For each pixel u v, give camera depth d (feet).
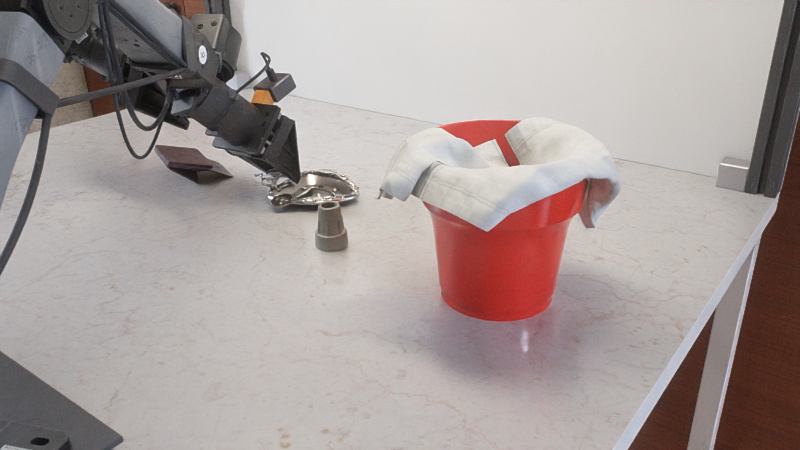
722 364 3.556
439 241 2.256
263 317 2.303
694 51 3.254
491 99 4.002
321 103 4.777
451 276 2.262
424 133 2.299
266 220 3.013
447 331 2.212
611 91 3.560
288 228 2.935
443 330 2.217
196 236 2.877
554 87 3.742
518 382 1.972
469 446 1.742
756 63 3.115
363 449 1.738
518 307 2.232
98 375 2.030
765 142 3.085
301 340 2.178
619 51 3.465
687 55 3.279
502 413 1.853
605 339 2.158
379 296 2.415
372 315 2.304
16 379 1.878
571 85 3.679
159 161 3.735
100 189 3.375
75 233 2.921
